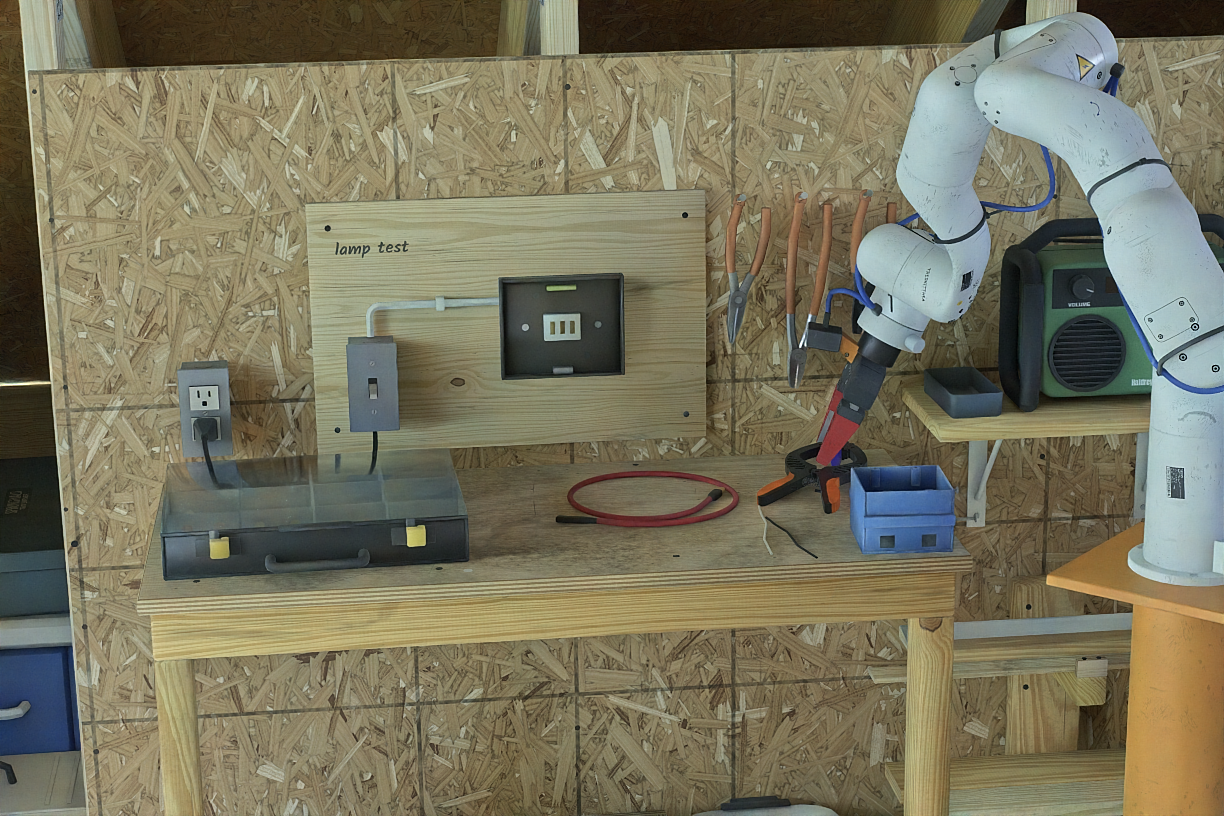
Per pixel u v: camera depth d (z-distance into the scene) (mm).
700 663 2992
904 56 2809
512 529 2652
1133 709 2489
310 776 2972
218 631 2497
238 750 2951
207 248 2775
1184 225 2257
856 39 3709
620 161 2804
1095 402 2835
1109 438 2973
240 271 2787
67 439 2817
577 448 2895
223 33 3527
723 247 2847
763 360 2892
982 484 2933
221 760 2952
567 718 2991
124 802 2952
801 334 2889
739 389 2899
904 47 2806
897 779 2961
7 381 4929
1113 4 3662
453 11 3517
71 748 3491
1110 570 2449
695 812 3048
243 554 2506
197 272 2781
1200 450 2374
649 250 2825
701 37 3661
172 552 2494
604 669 2979
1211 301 2264
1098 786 2932
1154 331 2288
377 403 2784
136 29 3494
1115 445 2977
